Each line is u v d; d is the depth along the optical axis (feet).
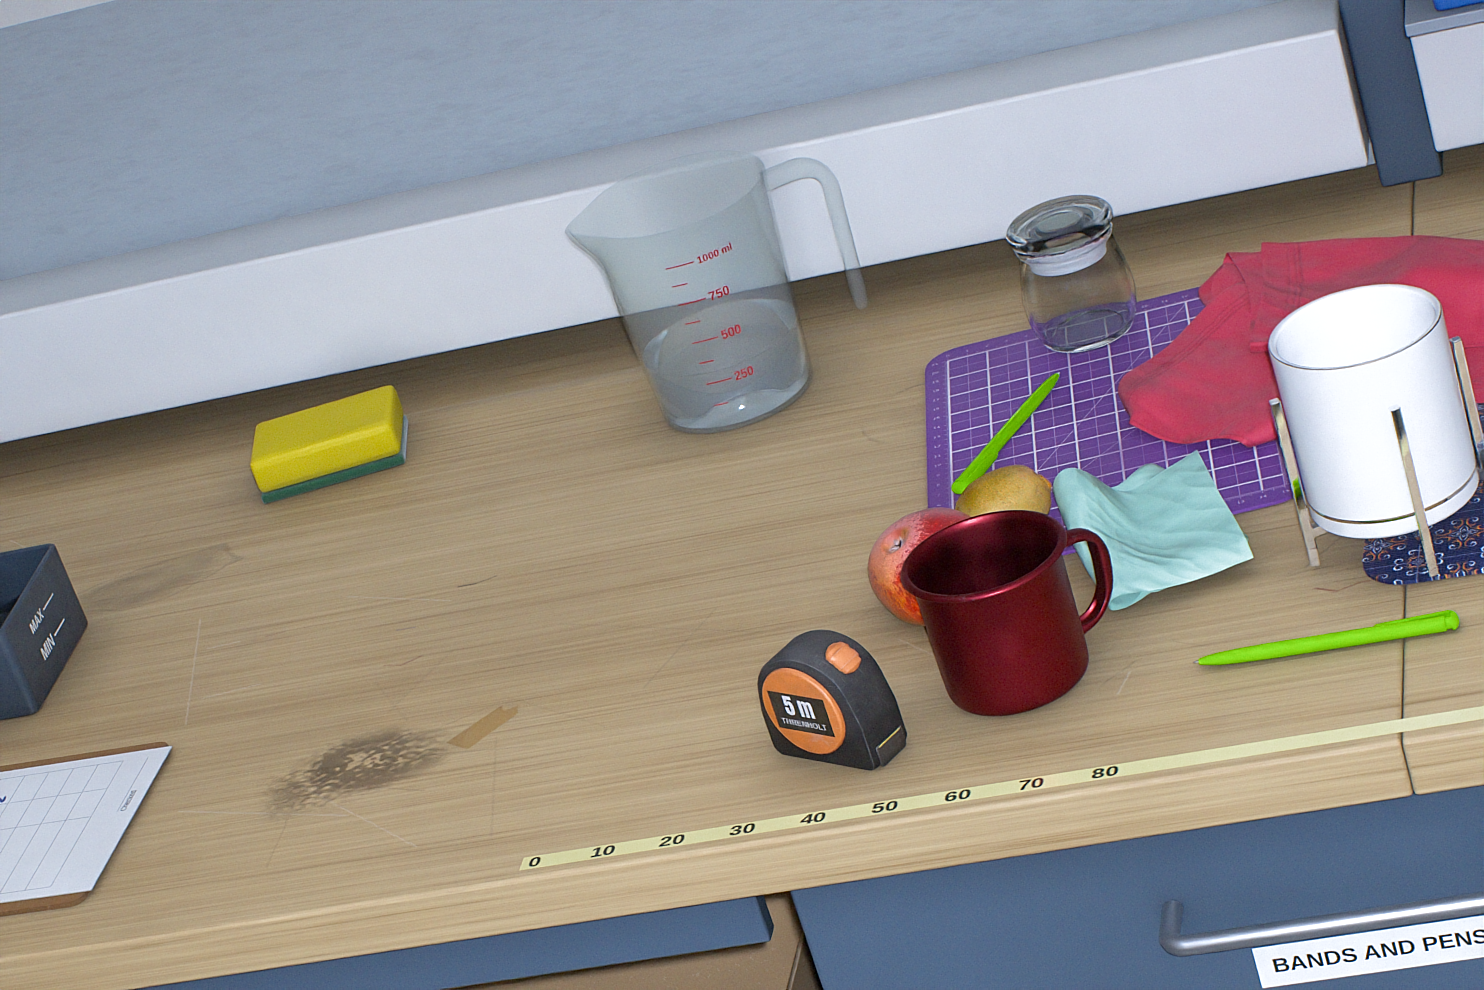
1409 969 6.565
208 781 7.369
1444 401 6.514
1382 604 6.594
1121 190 8.022
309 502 8.327
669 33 8.311
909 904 6.692
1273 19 7.891
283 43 8.500
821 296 8.423
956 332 8.053
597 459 8.063
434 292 8.465
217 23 8.504
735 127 8.298
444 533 7.985
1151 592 6.874
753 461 7.826
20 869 7.270
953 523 6.756
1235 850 6.504
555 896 6.707
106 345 8.698
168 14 8.516
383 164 8.612
